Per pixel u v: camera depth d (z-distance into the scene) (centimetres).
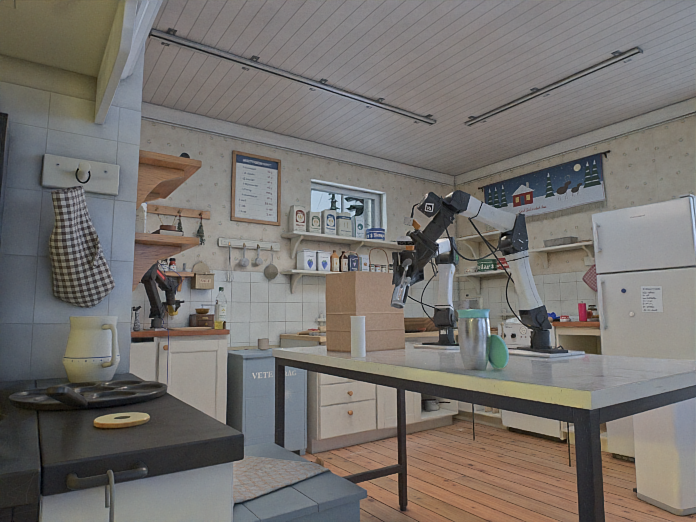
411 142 397.0
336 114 340.1
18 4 85.1
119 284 110.2
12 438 49.8
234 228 350.5
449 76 286.5
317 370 163.5
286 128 364.6
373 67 275.4
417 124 359.3
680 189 322.7
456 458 298.8
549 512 214.1
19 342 97.5
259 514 97.3
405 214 454.9
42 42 97.4
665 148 332.2
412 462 292.0
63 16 89.1
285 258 373.0
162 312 279.5
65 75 108.6
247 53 258.9
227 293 341.1
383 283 183.0
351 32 240.6
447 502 228.3
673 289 267.8
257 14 225.0
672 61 268.2
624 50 257.3
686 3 216.6
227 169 352.1
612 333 295.0
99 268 103.0
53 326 101.4
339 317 178.1
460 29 238.5
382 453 312.0
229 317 340.1
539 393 88.0
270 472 123.0
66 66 107.2
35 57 103.0
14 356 96.7
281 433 189.4
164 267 307.6
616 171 360.5
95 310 106.6
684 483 207.4
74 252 98.5
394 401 348.5
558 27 236.6
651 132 340.7
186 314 322.3
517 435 353.0
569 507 219.1
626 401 86.0
